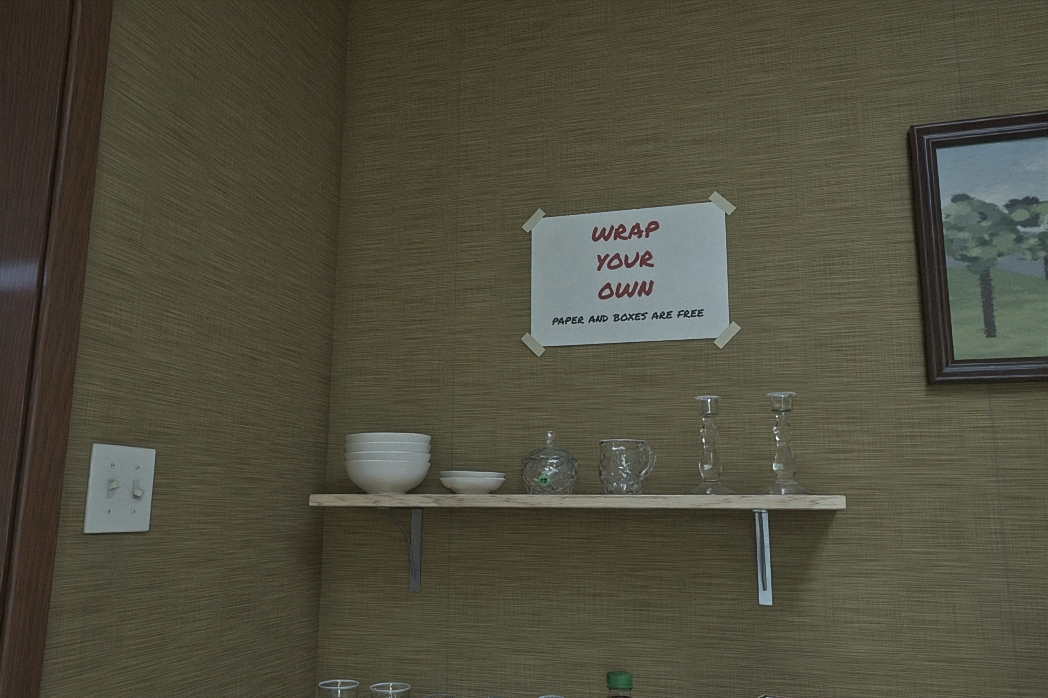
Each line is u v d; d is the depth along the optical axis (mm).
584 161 1640
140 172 1218
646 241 1573
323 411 1677
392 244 1728
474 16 1769
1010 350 1366
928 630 1333
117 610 1138
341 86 1814
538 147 1674
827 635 1372
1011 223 1399
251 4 1506
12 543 983
